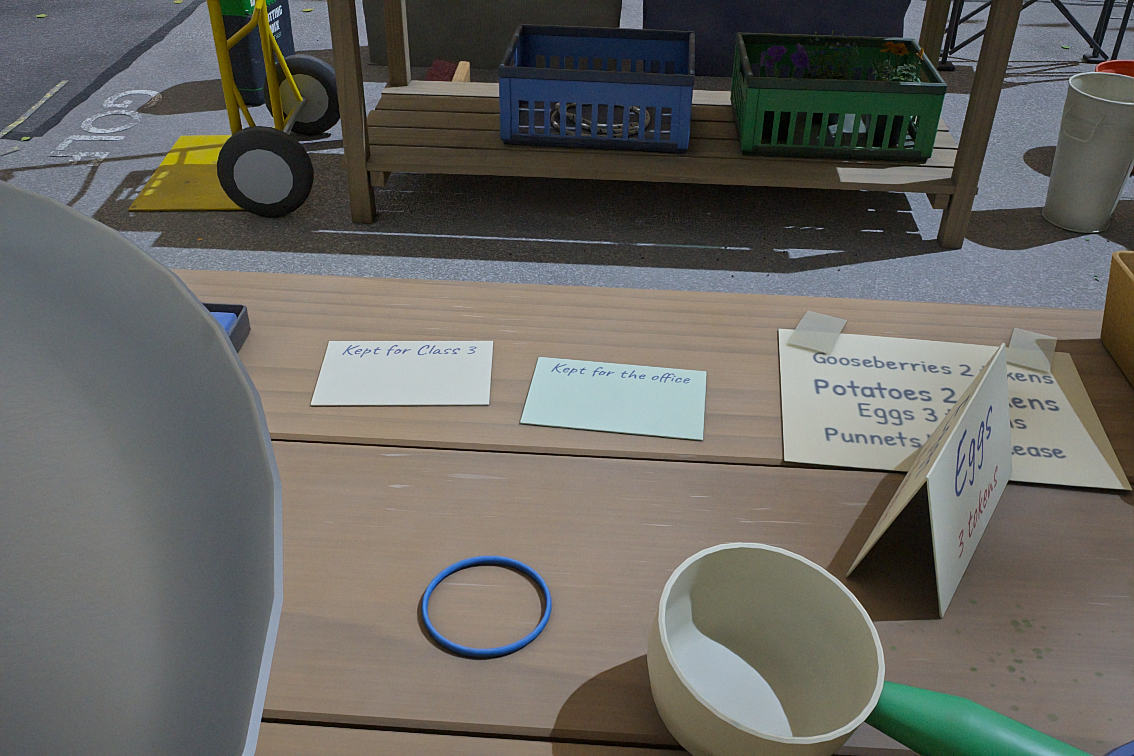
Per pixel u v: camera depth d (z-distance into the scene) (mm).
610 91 2161
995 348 547
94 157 2522
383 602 402
